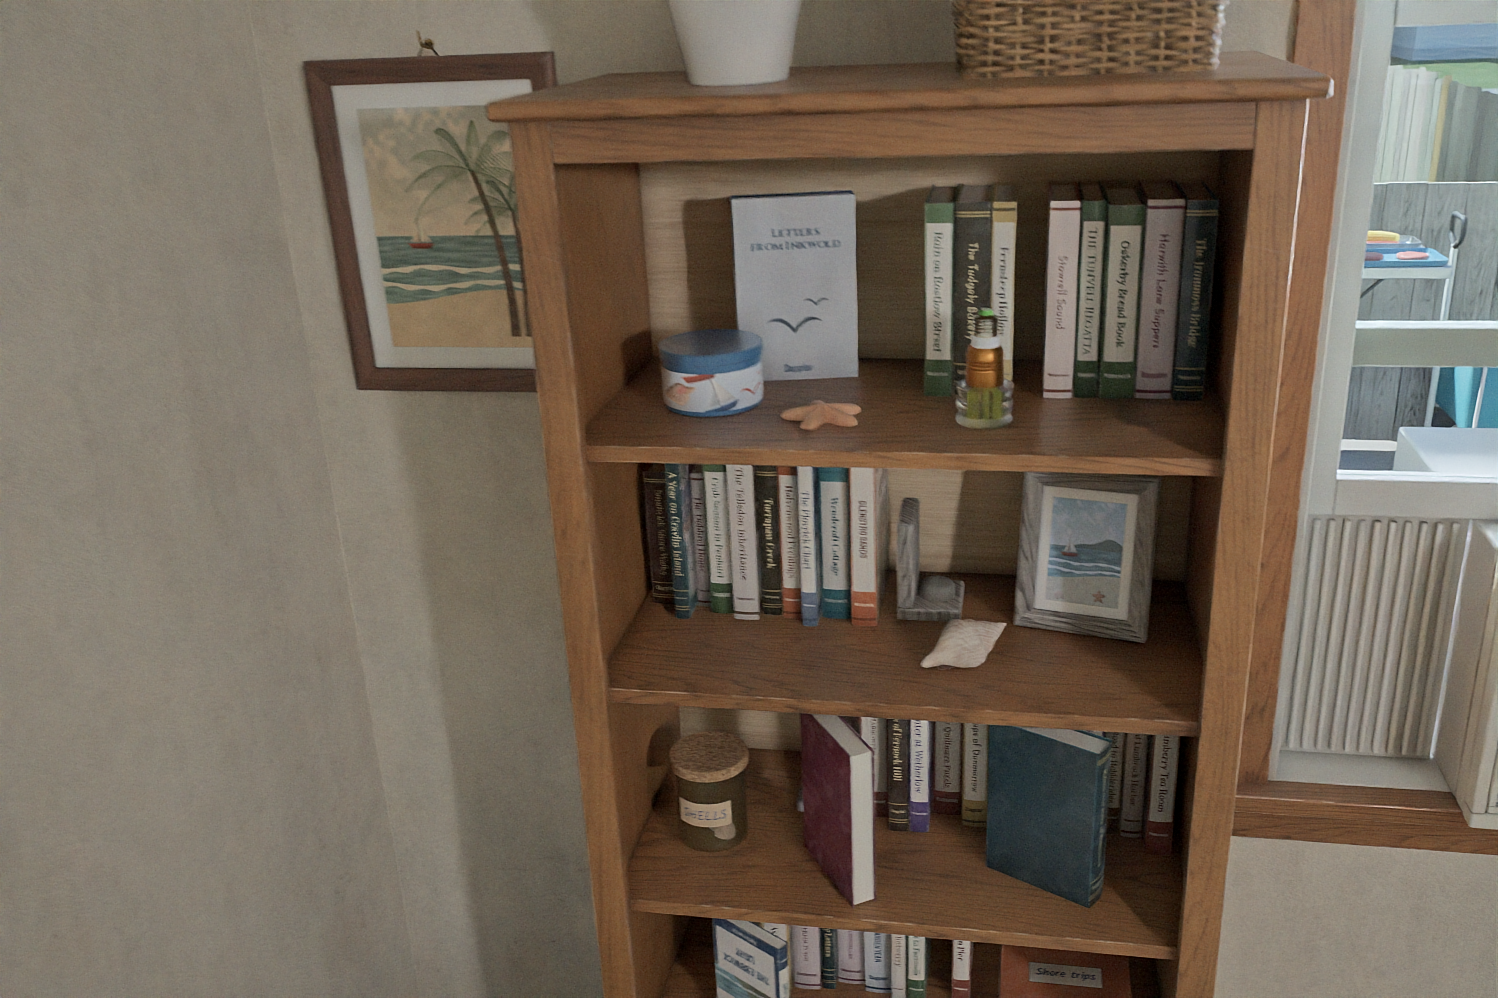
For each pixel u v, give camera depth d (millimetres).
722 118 1182
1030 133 1138
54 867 1331
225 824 1622
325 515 1836
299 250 1726
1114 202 1377
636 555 1618
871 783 1473
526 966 2114
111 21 1378
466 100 1600
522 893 2060
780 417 1406
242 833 1659
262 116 1656
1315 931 1817
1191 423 1328
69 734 1347
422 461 1808
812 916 1514
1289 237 1129
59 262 1313
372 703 1978
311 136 1665
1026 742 1484
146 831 1473
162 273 1472
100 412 1379
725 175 1563
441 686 1942
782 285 1495
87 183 1350
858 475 1496
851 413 1399
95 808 1389
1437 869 1747
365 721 1969
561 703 1913
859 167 1530
